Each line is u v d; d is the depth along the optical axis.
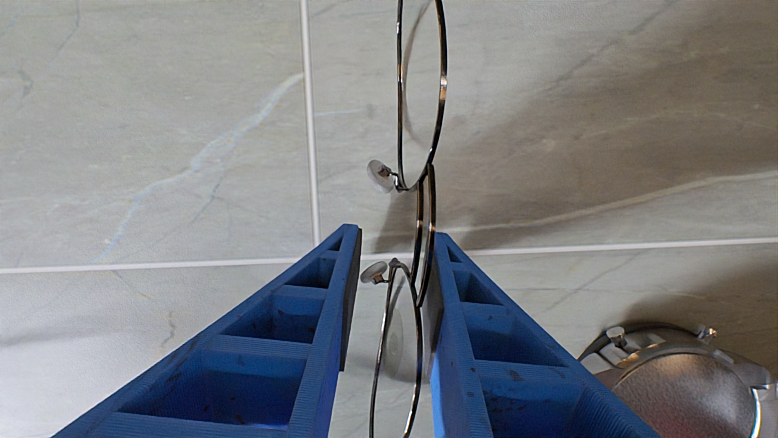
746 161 0.114
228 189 0.112
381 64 0.109
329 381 0.062
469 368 0.059
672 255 0.118
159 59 0.107
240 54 0.108
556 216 0.115
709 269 0.119
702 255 0.118
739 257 0.118
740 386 0.107
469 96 0.110
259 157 0.111
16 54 0.106
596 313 0.120
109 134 0.110
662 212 0.116
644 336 0.112
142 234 0.114
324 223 0.114
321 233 0.115
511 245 0.116
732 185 0.115
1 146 0.109
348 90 0.109
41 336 0.117
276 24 0.107
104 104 0.109
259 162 0.112
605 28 0.109
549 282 0.118
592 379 0.059
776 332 0.122
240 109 0.110
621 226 0.116
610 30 0.109
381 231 0.115
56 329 0.117
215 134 0.110
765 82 0.112
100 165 0.111
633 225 0.116
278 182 0.112
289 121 0.110
